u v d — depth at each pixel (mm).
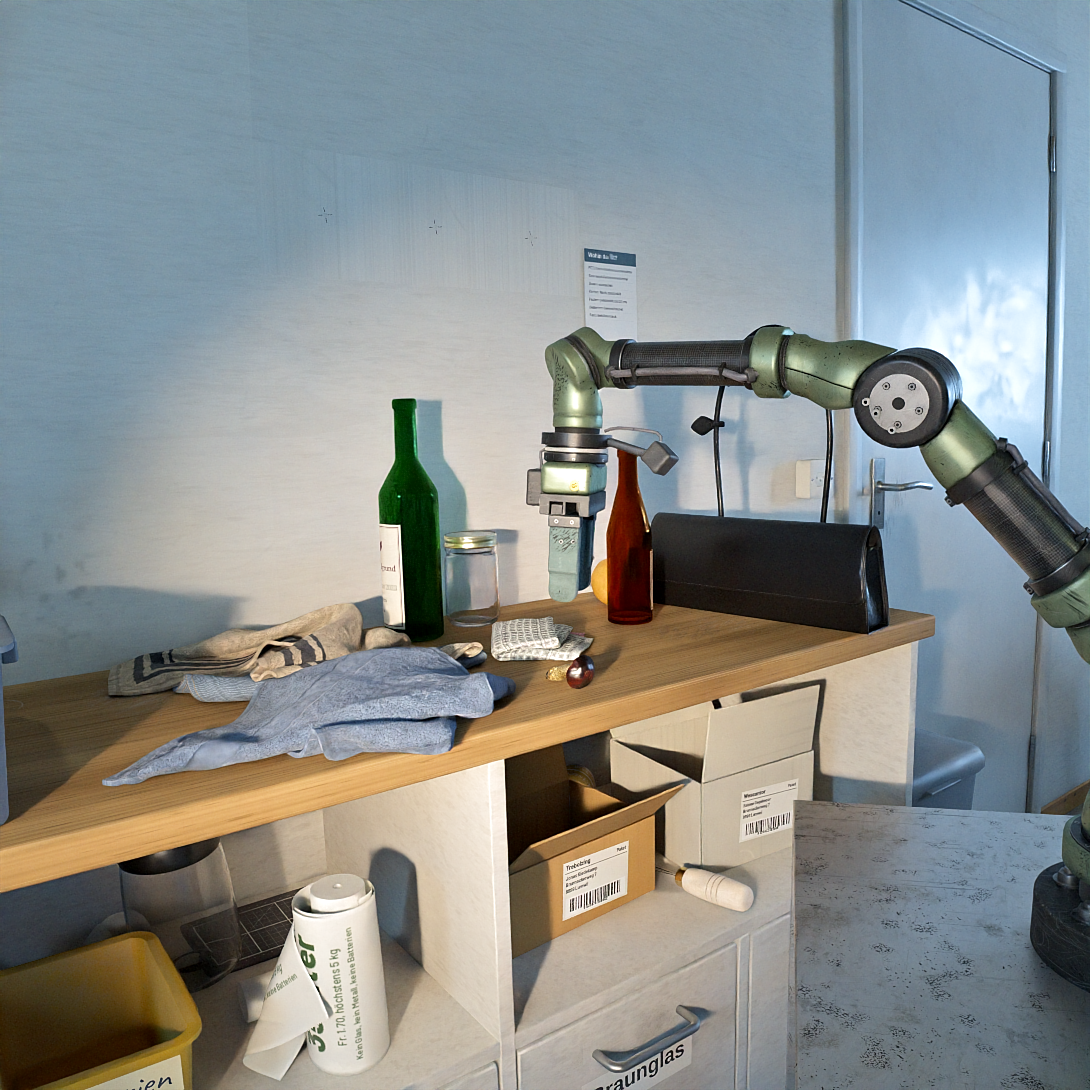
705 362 787
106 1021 845
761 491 1661
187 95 1021
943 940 741
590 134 1363
